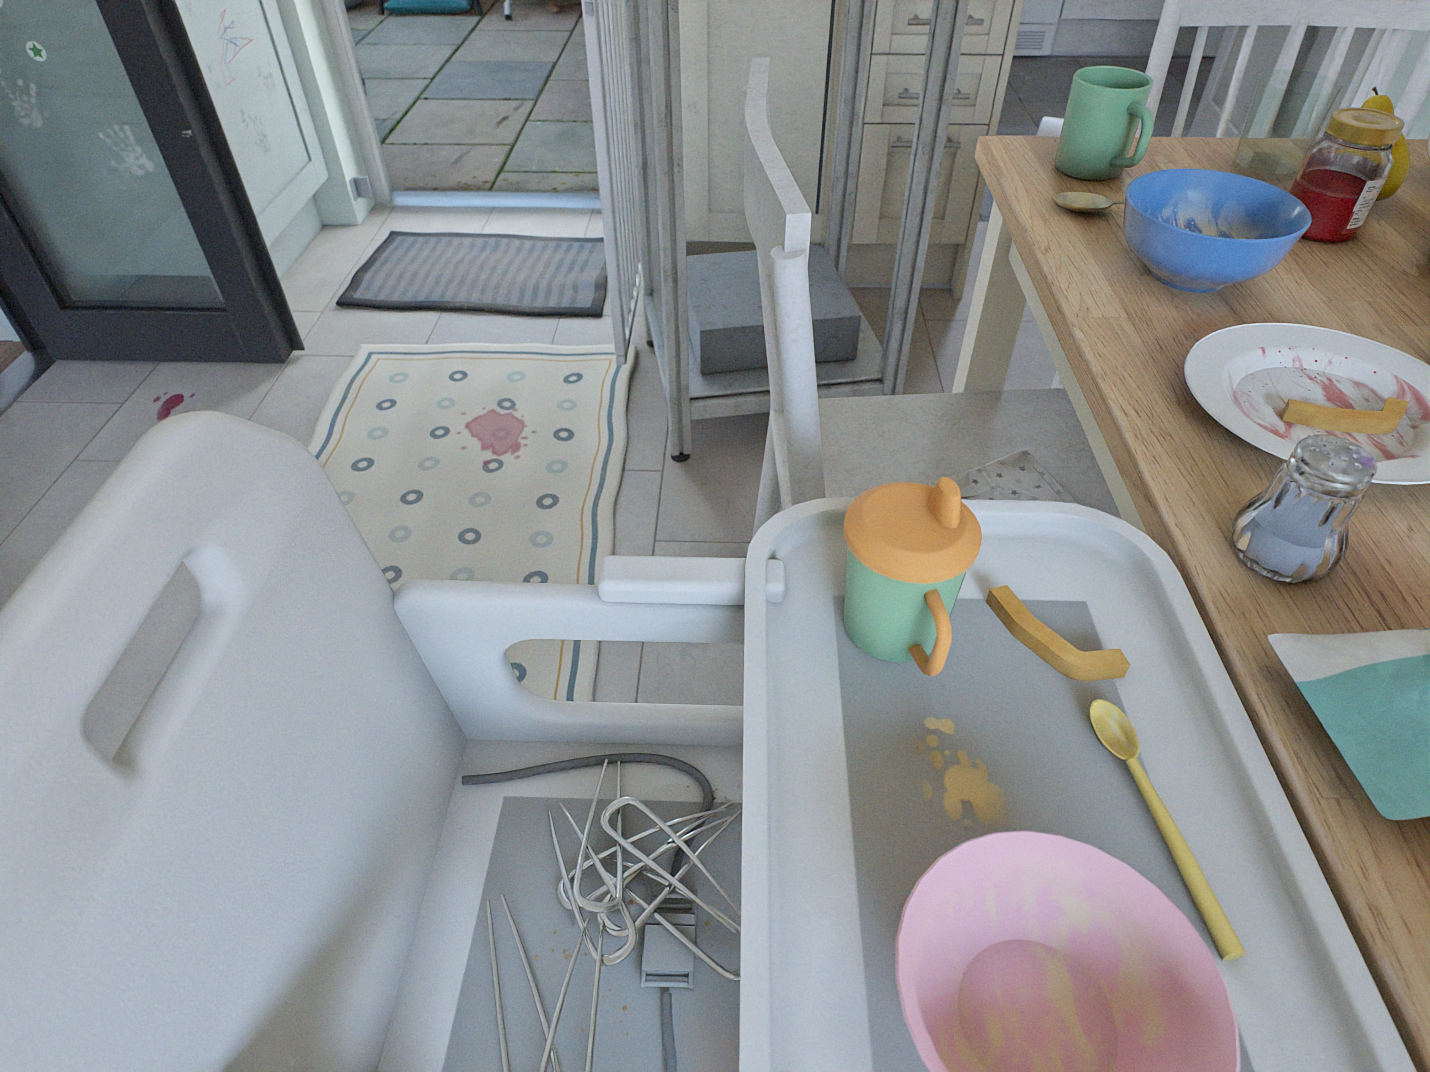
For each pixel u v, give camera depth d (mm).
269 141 2193
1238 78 1266
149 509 378
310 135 2383
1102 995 385
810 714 503
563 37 3989
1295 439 638
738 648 1466
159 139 1713
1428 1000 372
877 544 472
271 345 2026
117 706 1388
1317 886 413
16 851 306
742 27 1871
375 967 535
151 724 381
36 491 1758
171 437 398
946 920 393
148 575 375
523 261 2432
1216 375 676
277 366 2075
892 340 1694
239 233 1861
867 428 1144
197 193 1785
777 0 1835
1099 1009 381
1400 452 626
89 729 1358
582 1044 538
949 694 513
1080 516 596
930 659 486
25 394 1998
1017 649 536
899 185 2090
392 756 573
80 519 359
